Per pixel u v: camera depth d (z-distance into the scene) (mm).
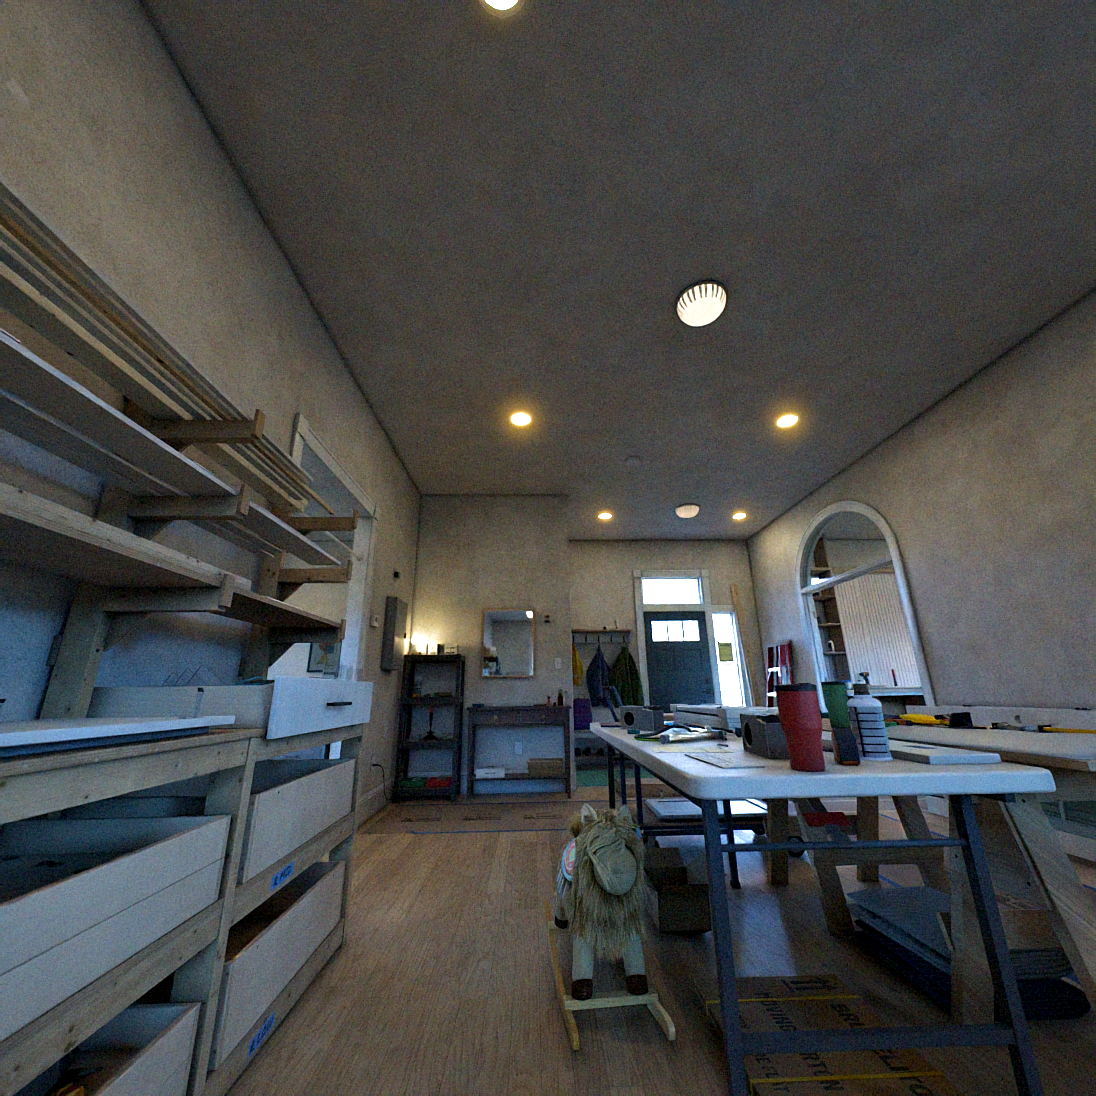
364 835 3268
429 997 1511
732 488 5443
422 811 3917
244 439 1490
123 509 1400
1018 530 3211
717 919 1002
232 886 1152
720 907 1008
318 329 2886
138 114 1570
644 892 2094
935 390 3698
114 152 1480
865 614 7007
